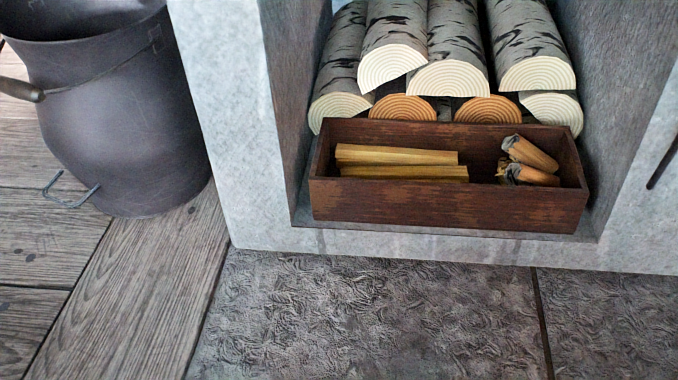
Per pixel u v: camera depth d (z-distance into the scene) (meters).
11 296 0.829
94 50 0.713
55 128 0.802
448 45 0.838
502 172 0.831
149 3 0.889
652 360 0.716
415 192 0.769
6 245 0.905
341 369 0.724
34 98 0.705
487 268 0.834
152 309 0.802
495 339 0.748
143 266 0.861
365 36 0.906
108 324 0.786
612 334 0.745
